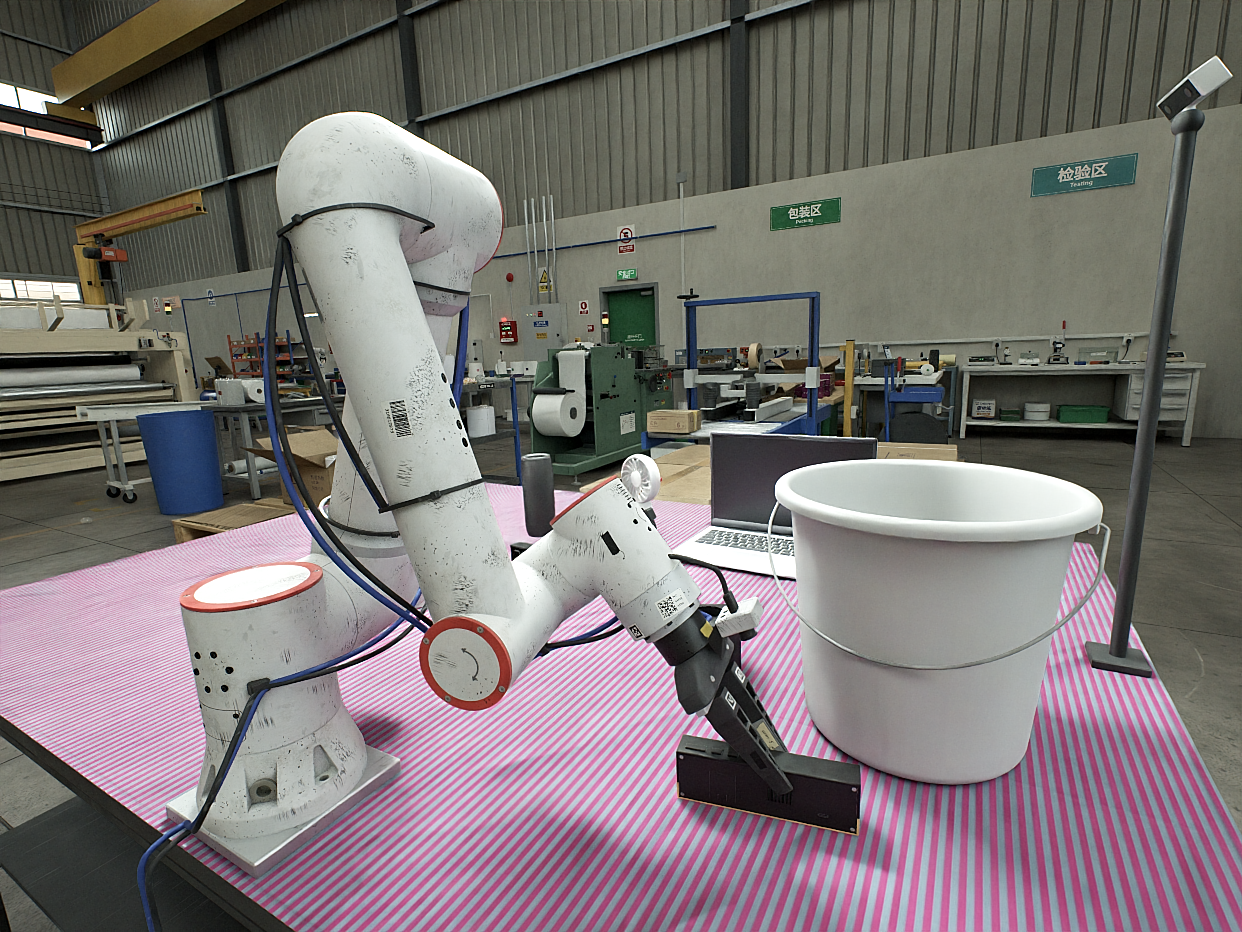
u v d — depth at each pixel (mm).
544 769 639
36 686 847
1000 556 515
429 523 468
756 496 1364
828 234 7779
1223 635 2303
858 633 583
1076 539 3421
